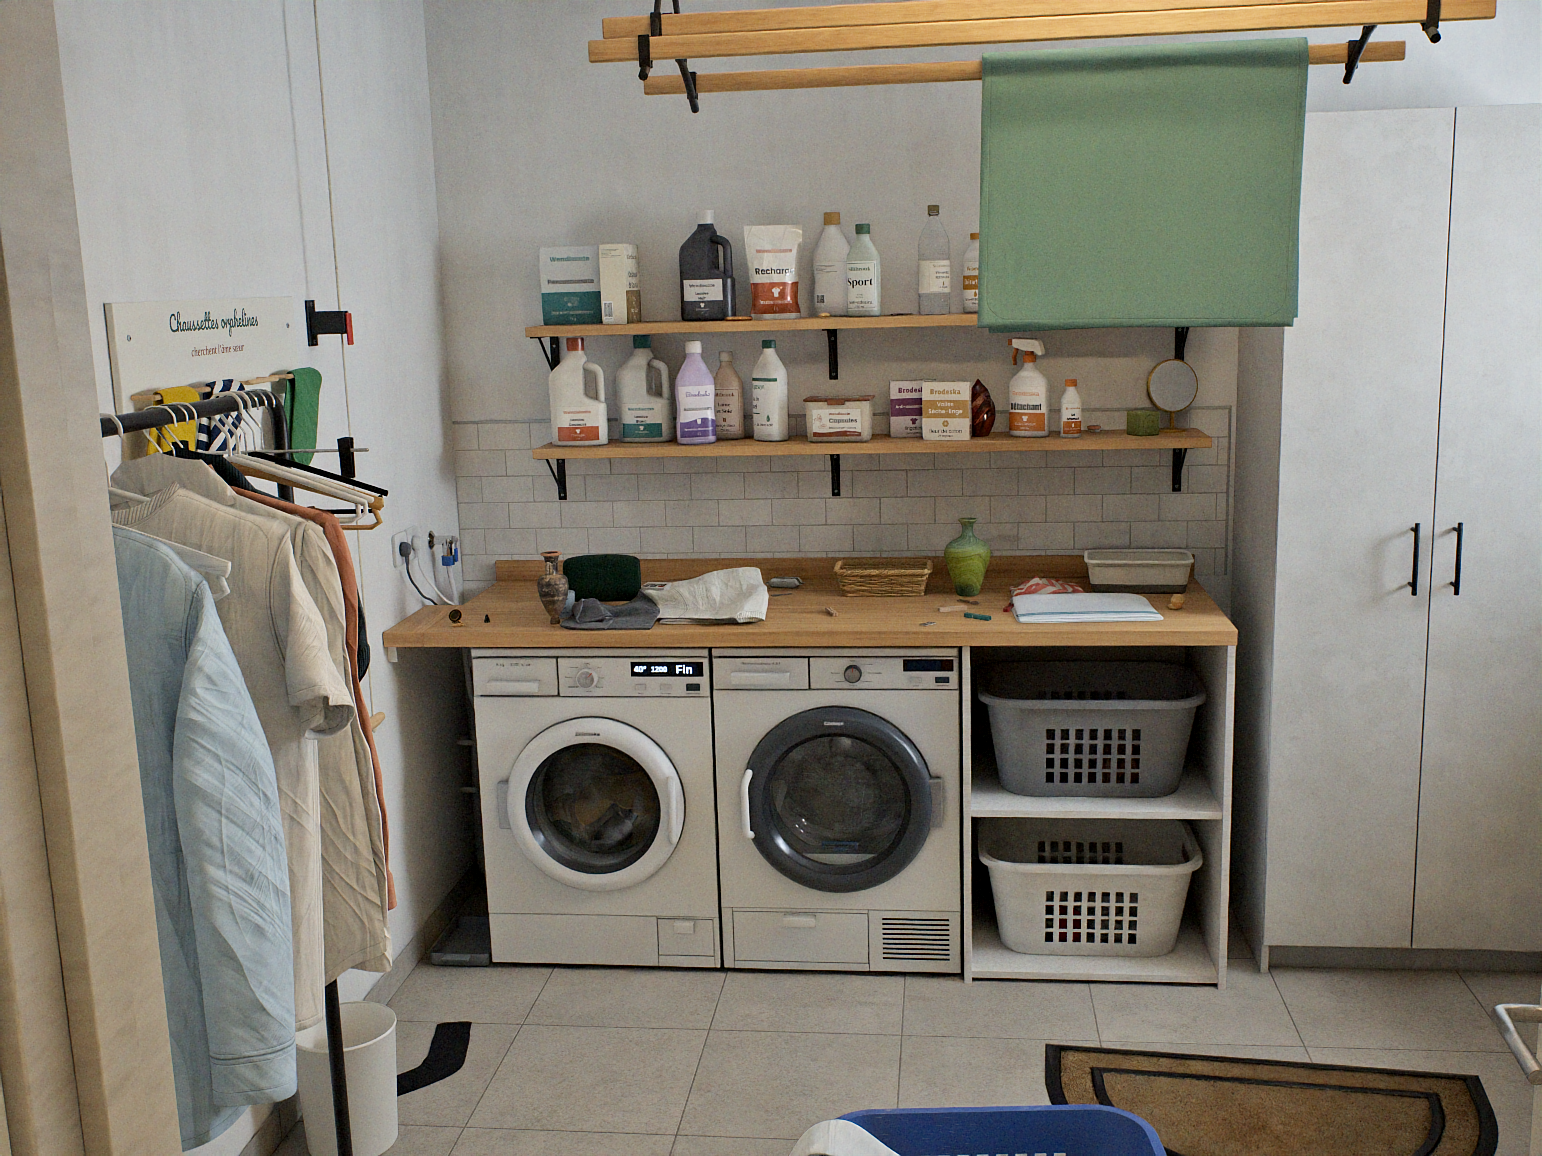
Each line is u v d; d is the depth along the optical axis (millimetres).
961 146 4013
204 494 2079
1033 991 3735
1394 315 3443
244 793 1748
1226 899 3668
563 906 3895
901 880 3776
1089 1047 3447
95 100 2519
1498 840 3642
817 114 4040
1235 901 4120
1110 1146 2693
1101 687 4033
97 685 616
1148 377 3987
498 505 4343
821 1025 3599
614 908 3880
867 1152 2634
